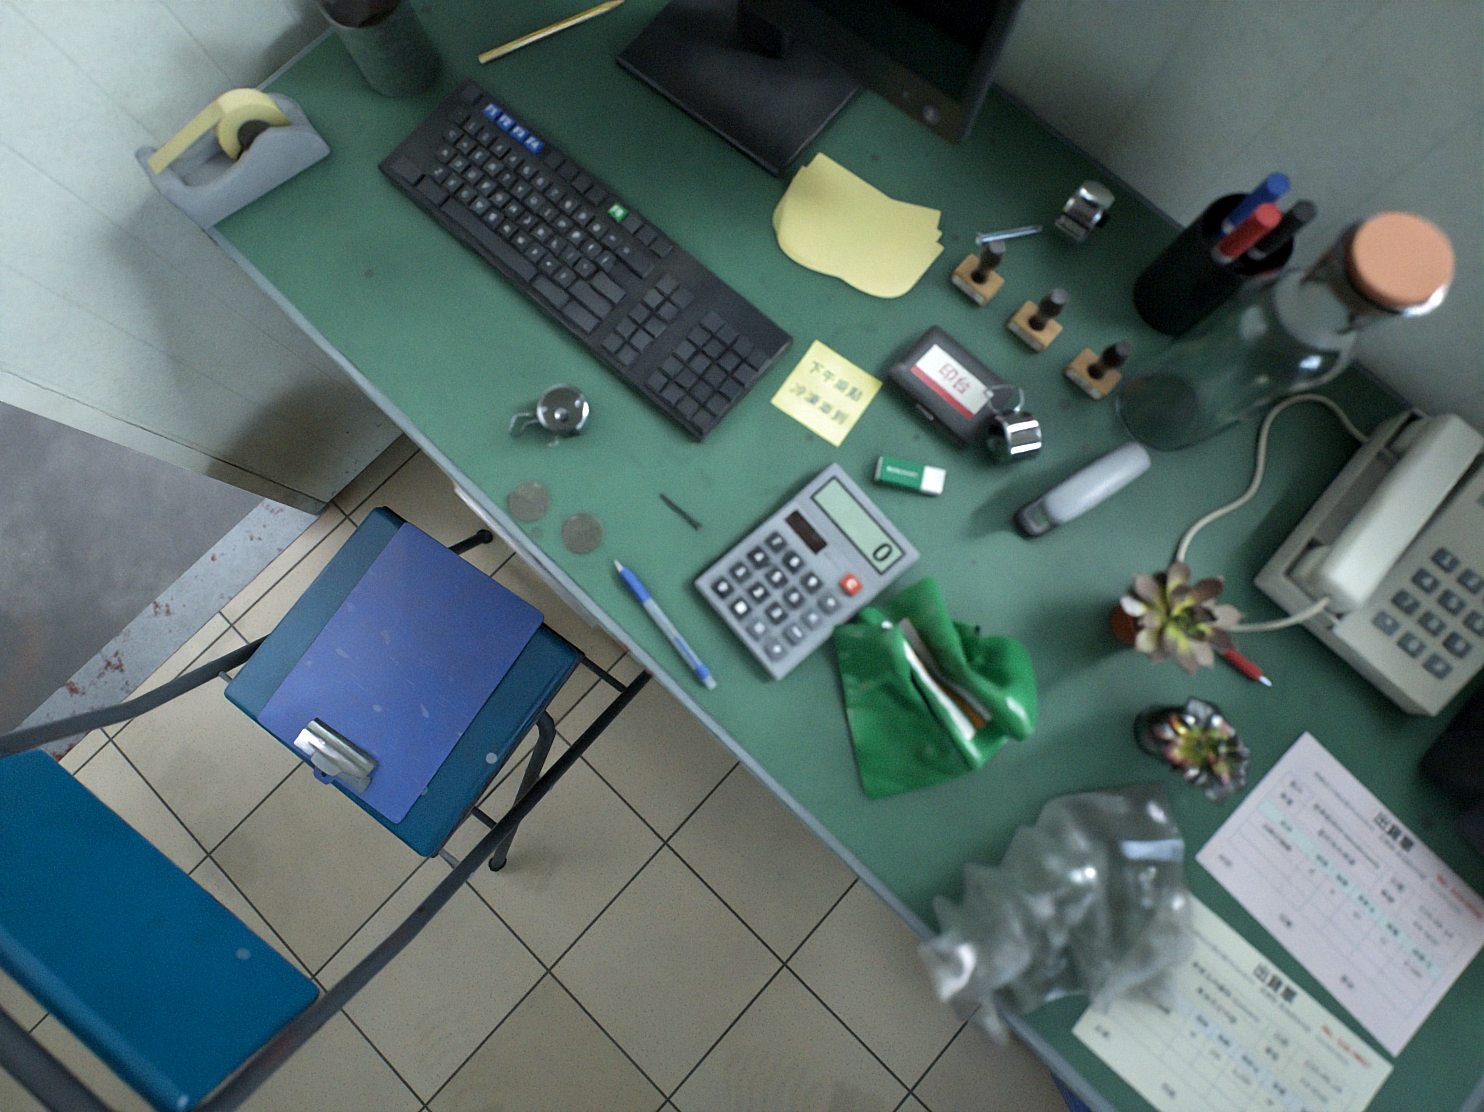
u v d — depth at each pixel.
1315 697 0.600
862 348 0.659
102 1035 0.530
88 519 1.388
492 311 0.667
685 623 0.612
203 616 1.351
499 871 1.266
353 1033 1.217
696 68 0.703
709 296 0.650
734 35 0.710
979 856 0.576
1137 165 0.679
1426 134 0.500
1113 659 0.606
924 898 0.570
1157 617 0.542
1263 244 0.563
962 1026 1.219
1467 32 0.446
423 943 1.244
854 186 0.686
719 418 0.633
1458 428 0.573
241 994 0.620
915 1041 1.214
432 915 0.803
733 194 0.690
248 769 1.299
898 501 0.632
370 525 0.913
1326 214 0.589
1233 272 0.563
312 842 1.276
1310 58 0.516
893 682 0.573
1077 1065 0.548
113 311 0.821
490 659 0.878
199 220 0.670
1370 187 0.550
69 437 1.420
